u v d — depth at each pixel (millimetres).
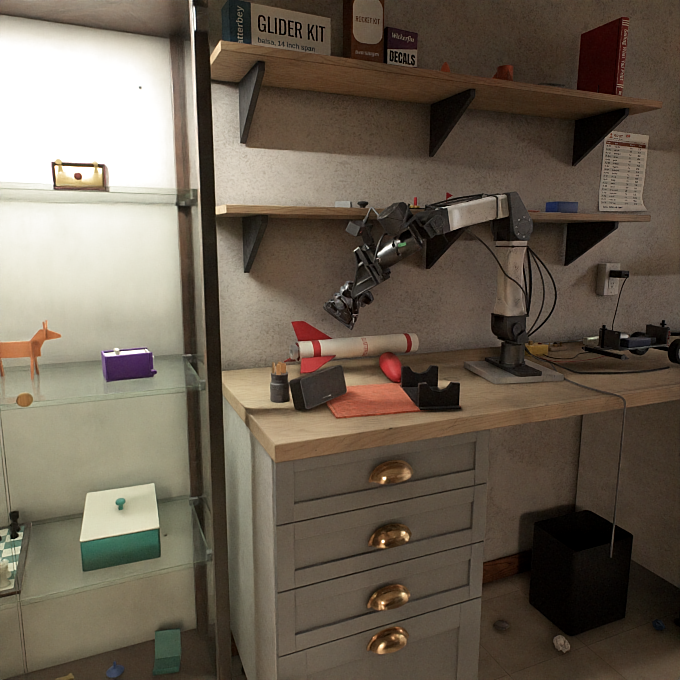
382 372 1541
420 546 1220
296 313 1622
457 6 1664
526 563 2146
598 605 1828
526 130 1833
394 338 1581
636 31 1945
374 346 1550
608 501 2051
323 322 1660
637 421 1915
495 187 1822
